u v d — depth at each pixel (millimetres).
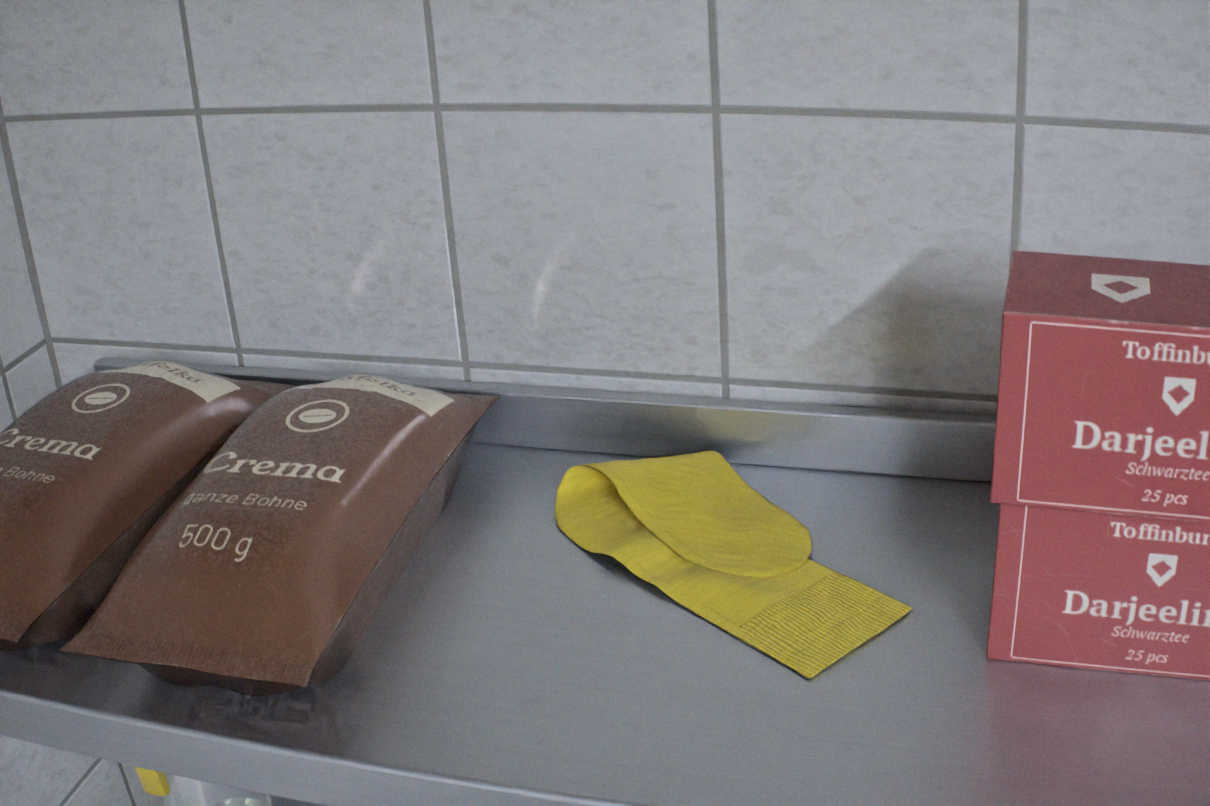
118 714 576
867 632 603
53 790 883
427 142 732
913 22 639
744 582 641
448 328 780
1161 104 624
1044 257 554
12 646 613
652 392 765
